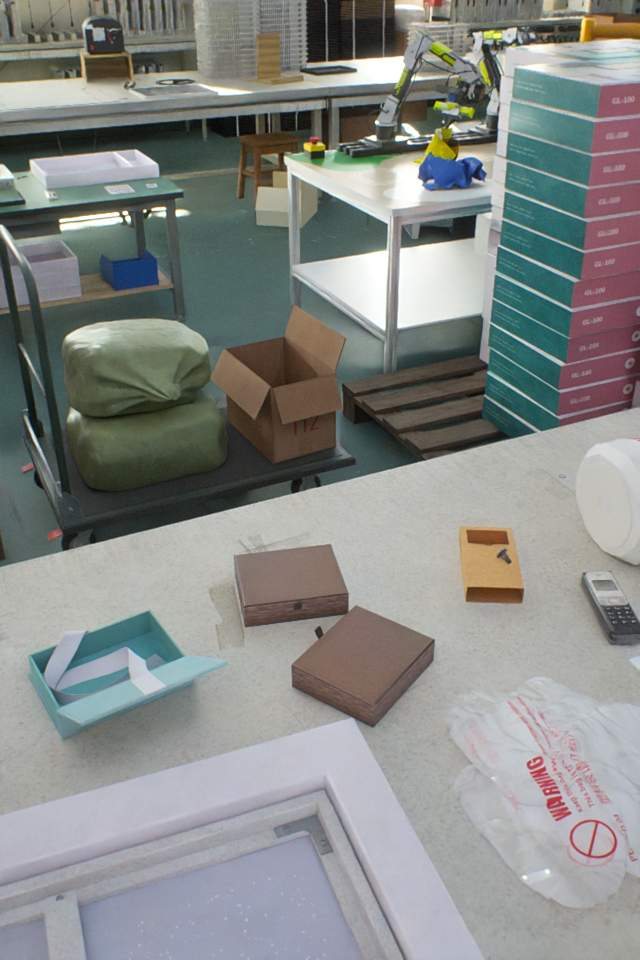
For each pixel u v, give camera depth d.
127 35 7.390
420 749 1.125
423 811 1.047
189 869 0.931
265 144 5.910
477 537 1.490
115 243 5.386
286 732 1.150
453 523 1.550
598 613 1.323
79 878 0.902
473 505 1.598
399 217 3.350
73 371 2.614
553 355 2.763
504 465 1.715
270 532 1.530
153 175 4.202
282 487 3.036
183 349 2.617
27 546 2.754
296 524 1.550
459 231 5.414
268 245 5.337
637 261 2.649
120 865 0.913
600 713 1.129
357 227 5.646
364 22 8.116
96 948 0.865
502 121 3.140
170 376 2.583
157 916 0.892
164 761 1.111
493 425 3.124
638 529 1.378
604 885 0.965
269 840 0.955
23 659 1.268
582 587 1.388
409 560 1.460
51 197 3.868
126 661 1.237
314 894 0.912
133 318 4.353
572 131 2.459
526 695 1.173
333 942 0.868
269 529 1.538
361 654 1.214
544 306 2.737
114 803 0.949
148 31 7.440
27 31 7.521
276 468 2.804
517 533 1.524
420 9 8.246
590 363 2.766
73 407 2.664
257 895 0.911
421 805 1.054
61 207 3.808
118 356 2.543
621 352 2.800
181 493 2.685
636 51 2.918
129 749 1.128
